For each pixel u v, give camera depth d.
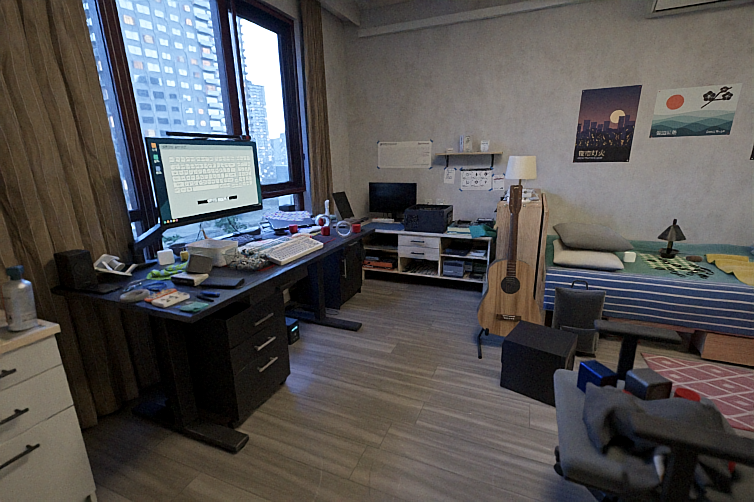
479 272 3.468
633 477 0.901
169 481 1.477
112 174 1.748
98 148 1.689
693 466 0.809
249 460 1.565
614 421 1.000
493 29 3.253
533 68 3.209
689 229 3.072
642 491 0.882
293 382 2.089
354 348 2.439
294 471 1.505
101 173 1.712
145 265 1.799
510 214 2.443
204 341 1.658
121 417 1.846
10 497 1.143
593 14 2.962
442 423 1.752
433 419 1.779
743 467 0.939
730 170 2.881
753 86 2.718
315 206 3.460
